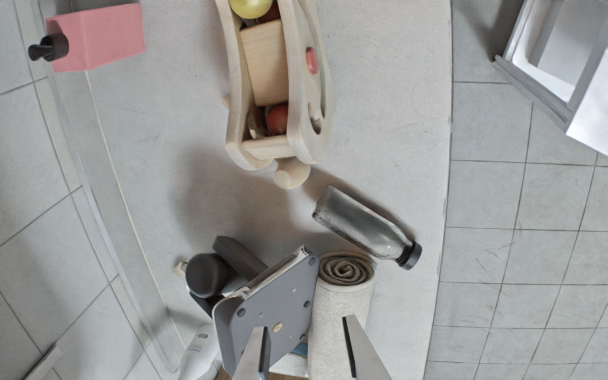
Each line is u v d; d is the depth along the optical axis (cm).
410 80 45.2
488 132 130.2
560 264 146.5
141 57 53.3
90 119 59.5
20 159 47.9
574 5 81.3
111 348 66.9
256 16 36.6
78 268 59.9
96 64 43.1
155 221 69.4
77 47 40.5
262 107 42.9
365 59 45.5
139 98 57.0
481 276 160.8
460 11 112.9
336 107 49.6
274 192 58.8
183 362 72.2
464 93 126.2
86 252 61.9
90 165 60.3
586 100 52.6
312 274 52.7
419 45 42.8
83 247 61.2
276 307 49.3
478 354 184.9
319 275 56.4
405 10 41.2
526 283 156.0
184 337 86.8
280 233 62.4
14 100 45.8
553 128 121.7
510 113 124.4
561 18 84.3
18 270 47.6
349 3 42.5
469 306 170.7
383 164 51.8
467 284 164.9
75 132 56.4
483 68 119.8
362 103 48.4
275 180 49.9
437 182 50.8
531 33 97.1
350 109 49.2
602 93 51.1
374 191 54.1
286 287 48.6
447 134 47.2
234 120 37.7
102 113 60.5
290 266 46.7
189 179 62.1
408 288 61.0
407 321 64.7
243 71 39.0
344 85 47.9
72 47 40.5
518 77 89.5
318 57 44.1
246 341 47.7
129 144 62.1
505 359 182.1
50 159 53.6
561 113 59.8
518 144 128.8
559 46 88.1
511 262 153.1
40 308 51.2
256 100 41.1
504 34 112.1
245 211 62.1
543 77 102.1
